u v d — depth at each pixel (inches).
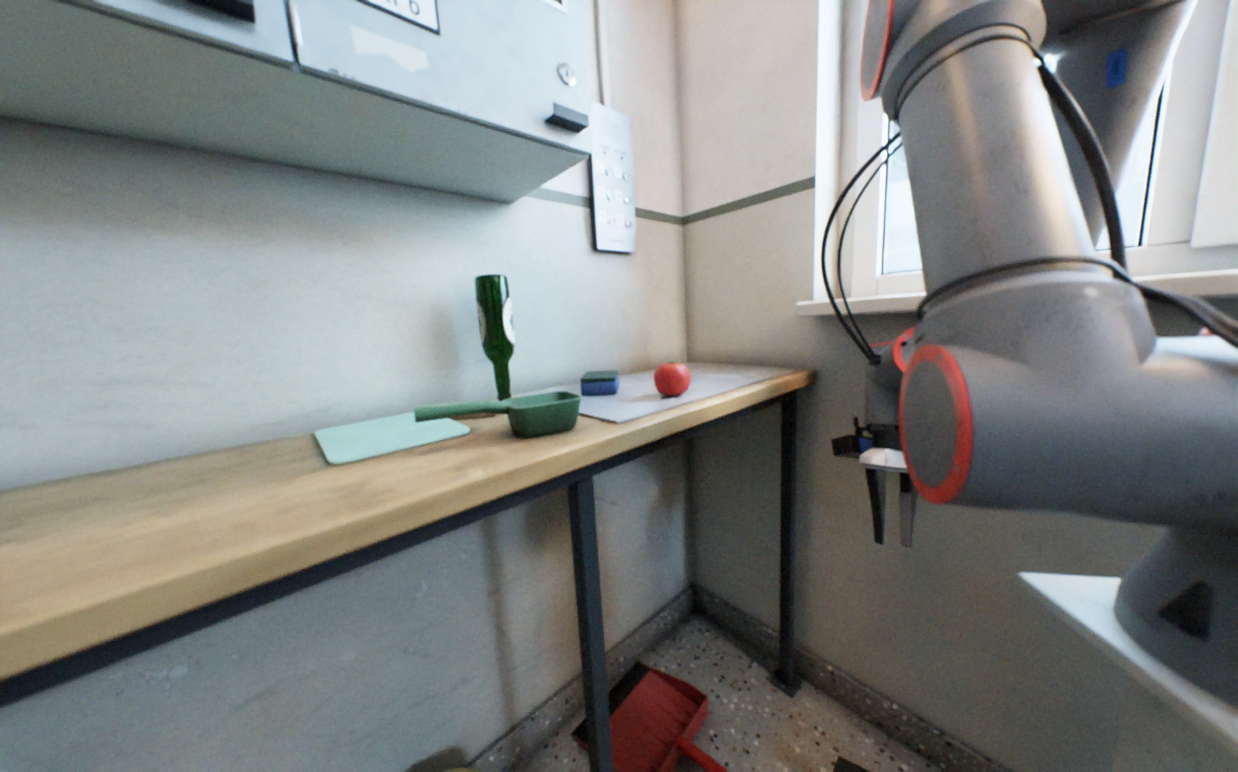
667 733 33.36
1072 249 9.74
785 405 33.08
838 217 34.49
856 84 32.11
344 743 23.81
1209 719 8.30
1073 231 9.92
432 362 25.58
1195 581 9.29
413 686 26.31
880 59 15.05
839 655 34.99
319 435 19.99
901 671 31.28
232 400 19.40
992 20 12.30
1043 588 12.24
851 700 34.27
